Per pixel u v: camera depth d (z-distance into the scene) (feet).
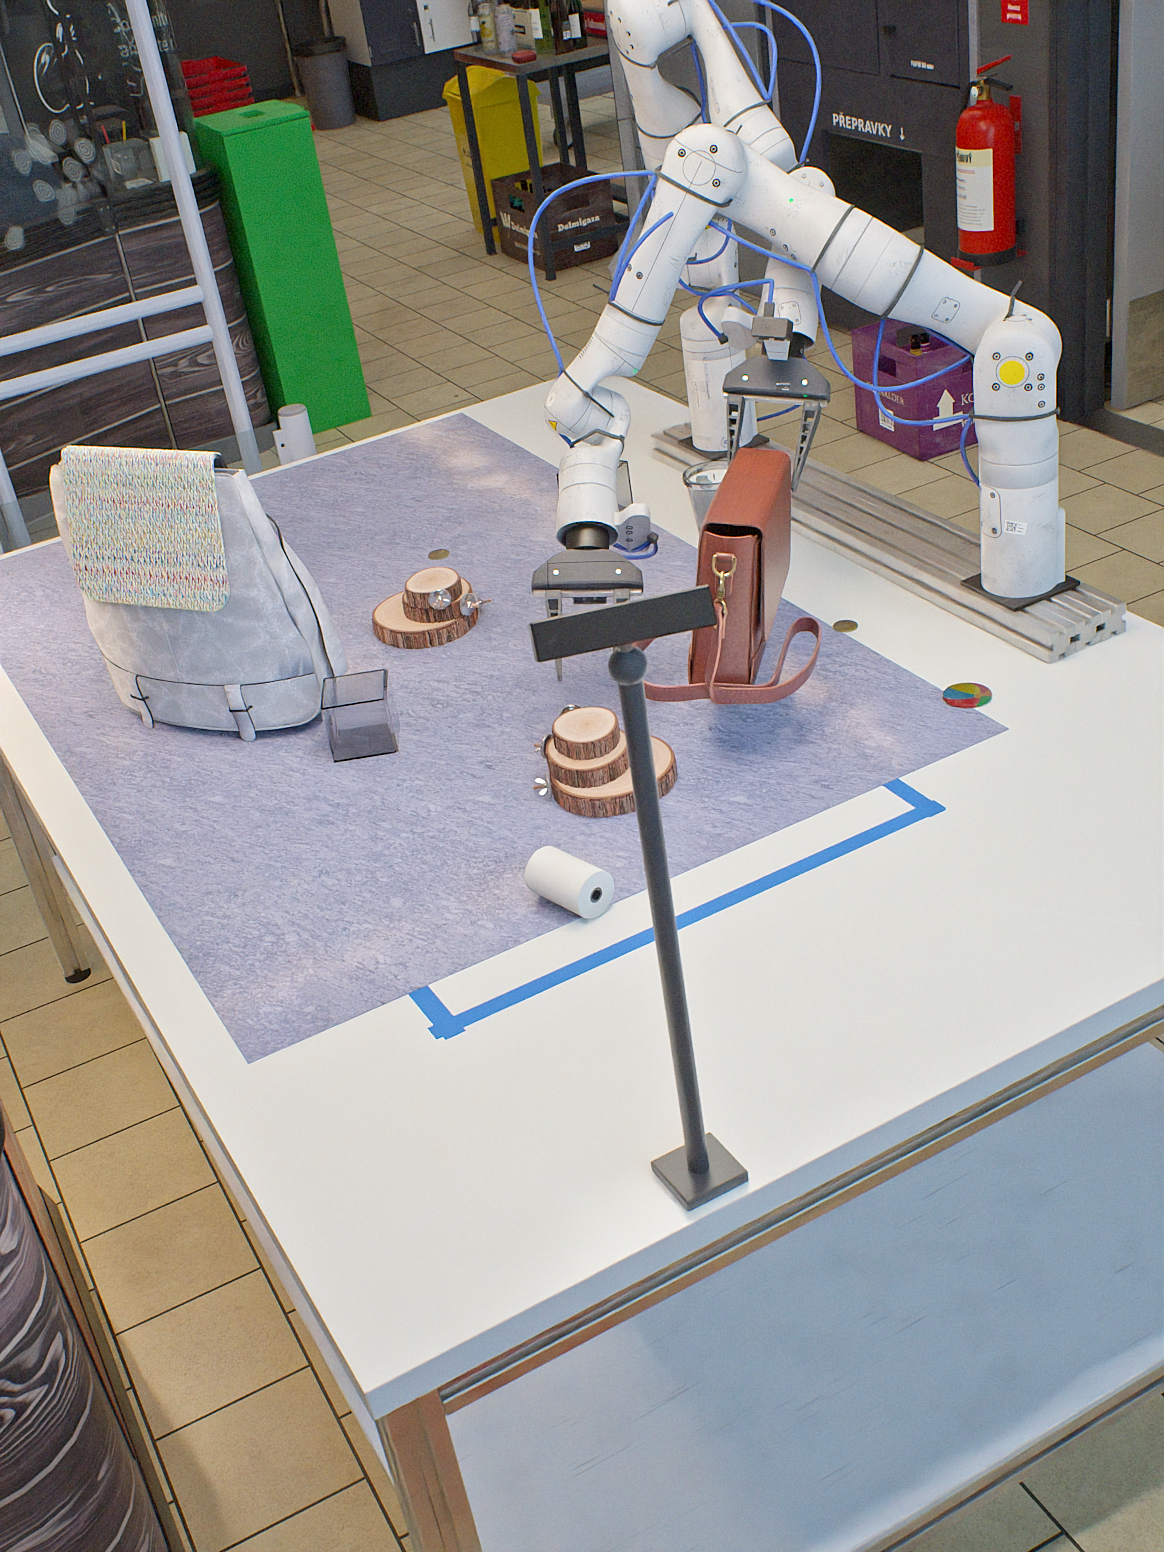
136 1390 7.784
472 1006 5.581
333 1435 7.433
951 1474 5.989
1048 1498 6.725
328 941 5.979
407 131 30.073
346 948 5.930
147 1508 6.582
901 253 6.567
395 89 30.941
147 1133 9.219
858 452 15.568
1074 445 15.044
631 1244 4.644
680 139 6.513
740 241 6.649
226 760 7.134
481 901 6.052
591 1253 4.637
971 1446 6.070
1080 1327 6.424
